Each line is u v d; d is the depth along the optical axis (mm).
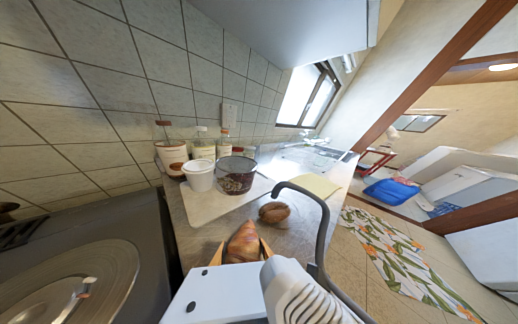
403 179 1225
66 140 235
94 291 140
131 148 312
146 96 271
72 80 201
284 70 497
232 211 269
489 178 1090
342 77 921
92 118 240
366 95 1050
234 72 366
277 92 544
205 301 76
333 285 62
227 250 174
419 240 910
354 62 756
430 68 785
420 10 755
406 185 1192
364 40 274
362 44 287
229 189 292
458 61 713
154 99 283
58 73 190
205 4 230
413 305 554
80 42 186
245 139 599
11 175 218
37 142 215
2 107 178
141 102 272
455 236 881
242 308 71
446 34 717
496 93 1697
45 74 183
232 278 94
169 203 271
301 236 228
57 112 210
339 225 964
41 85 187
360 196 1431
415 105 2236
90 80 212
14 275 146
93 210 244
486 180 1103
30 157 220
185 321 65
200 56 290
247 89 432
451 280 671
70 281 142
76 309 127
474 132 1898
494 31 624
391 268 695
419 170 1796
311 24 247
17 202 242
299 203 323
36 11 155
